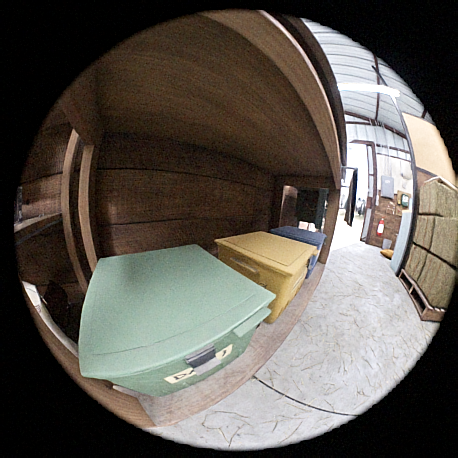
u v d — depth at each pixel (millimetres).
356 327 392
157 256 289
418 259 396
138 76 75
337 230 3904
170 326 116
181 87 152
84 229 216
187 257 310
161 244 524
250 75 128
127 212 389
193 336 112
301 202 1316
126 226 396
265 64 94
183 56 65
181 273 237
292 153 518
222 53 71
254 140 450
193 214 613
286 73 71
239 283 229
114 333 73
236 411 115
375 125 1359
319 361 281
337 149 234
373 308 474
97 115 111
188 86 153
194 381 132
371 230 2139
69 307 143
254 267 366
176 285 198
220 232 766
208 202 660
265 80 138
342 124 183
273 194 1105
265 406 131
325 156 450
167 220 537
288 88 148
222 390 133
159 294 167
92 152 177
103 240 329
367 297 603
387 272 882
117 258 237
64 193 153
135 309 123
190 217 605
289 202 1399
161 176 456
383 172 1638
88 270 278
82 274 235
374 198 1990
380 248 1913
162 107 212
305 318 554
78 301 216
